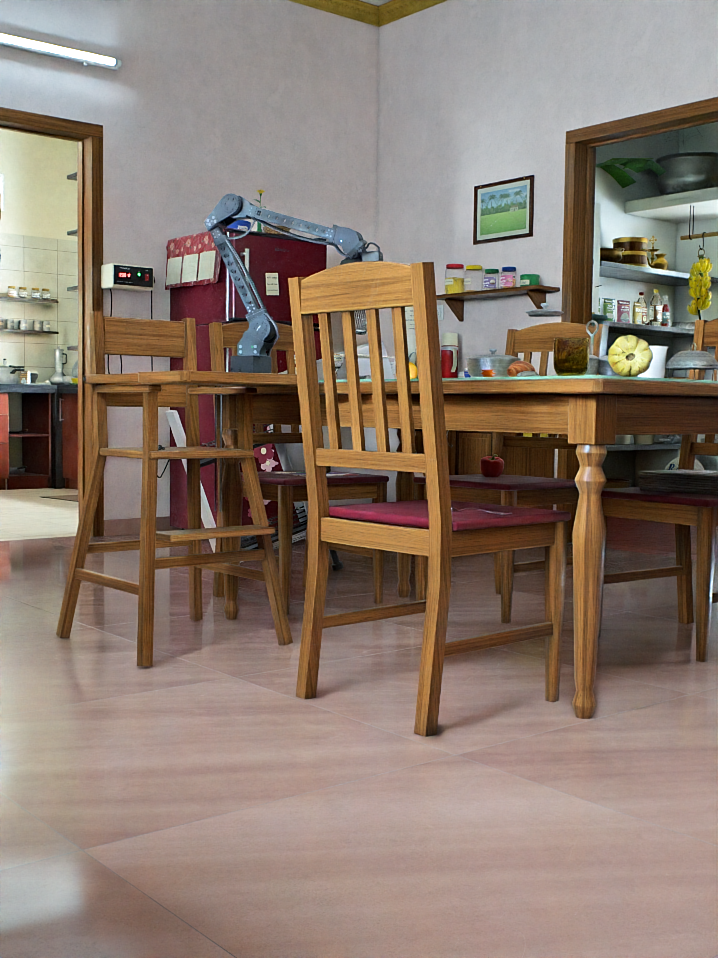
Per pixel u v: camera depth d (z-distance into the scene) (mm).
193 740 2311
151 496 3000
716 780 2099
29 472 9468
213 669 2939
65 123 5603
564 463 5822
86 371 5832
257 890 1596
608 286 8287
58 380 9500
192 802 1949
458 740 2336
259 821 1864
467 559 5162
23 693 2666
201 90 6089
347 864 1692
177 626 3505
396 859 1713
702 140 8557
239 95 6243
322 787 2035
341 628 3509
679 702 2662
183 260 5804
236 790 2013
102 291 5790
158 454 3019
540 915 1528
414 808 1934
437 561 2355
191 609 3590
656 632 3507
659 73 5298
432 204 6529
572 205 5720
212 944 1433
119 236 5840
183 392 3423
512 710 2575
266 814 1896
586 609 2482
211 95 6130
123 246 5858
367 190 6860
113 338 3267
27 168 9454
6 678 2809
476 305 6285
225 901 1559
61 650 3139
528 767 2164
